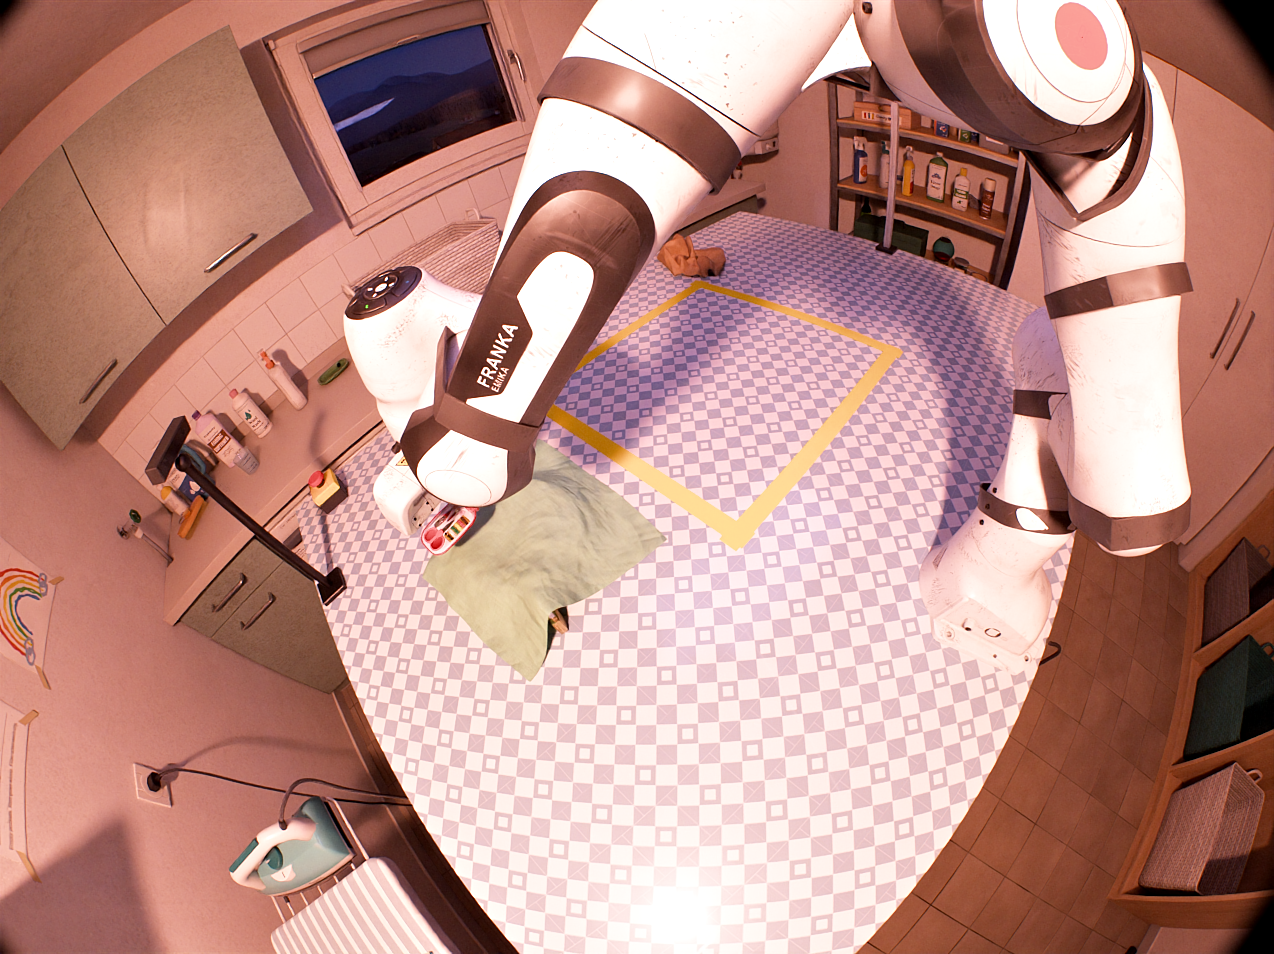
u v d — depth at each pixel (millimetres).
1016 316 784
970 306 837
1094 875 414
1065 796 666
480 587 603
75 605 456
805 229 1237
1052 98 50
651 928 319
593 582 602
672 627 552
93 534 625
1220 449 553
